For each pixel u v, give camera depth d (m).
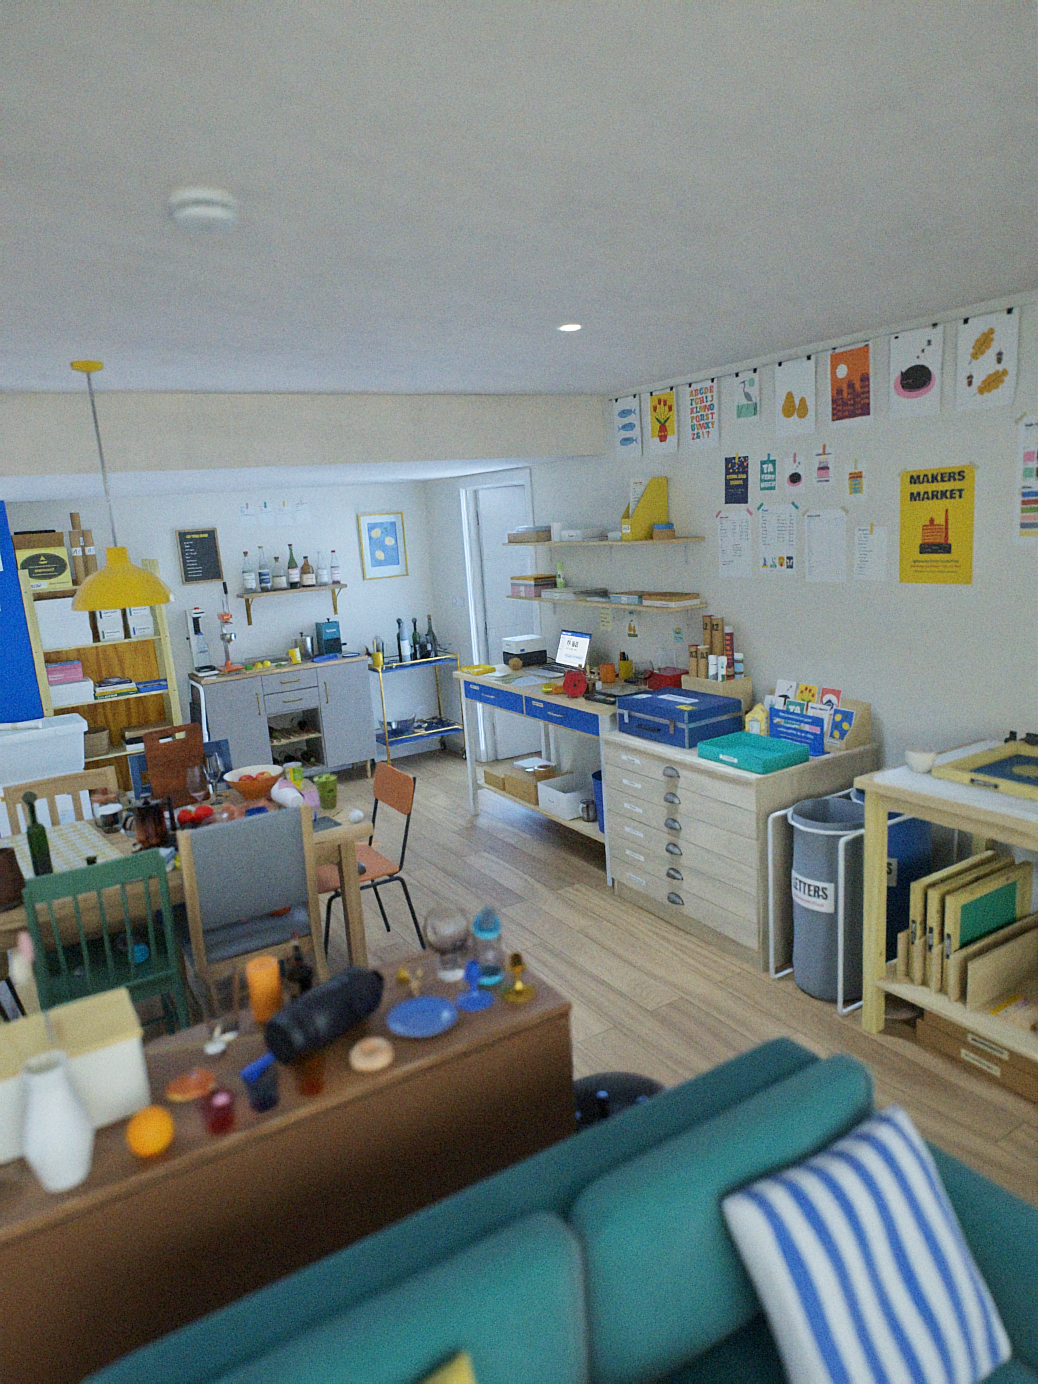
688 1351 1.422
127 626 5.719
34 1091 1.446
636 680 4.605
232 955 2.970
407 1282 1.219
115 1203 1.482
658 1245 1.359
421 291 2.332
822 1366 1.293
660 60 1.201
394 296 2.364
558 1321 1.278
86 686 5.536
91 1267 1.477
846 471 3.576
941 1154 1.663
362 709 6.355
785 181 1.703
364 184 1.565
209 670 5.955
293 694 6.080
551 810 4.863
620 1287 1.341
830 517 3.678
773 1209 1.369
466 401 4.407
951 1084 2.761
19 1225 1.412
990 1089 2.726
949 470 3.206
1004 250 2.343
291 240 1.842
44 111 1.219
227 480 4.786
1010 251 2.358
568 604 5.413
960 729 3.337
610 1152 1.530
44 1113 1.447
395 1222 1.775
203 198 1.536
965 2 1.110
